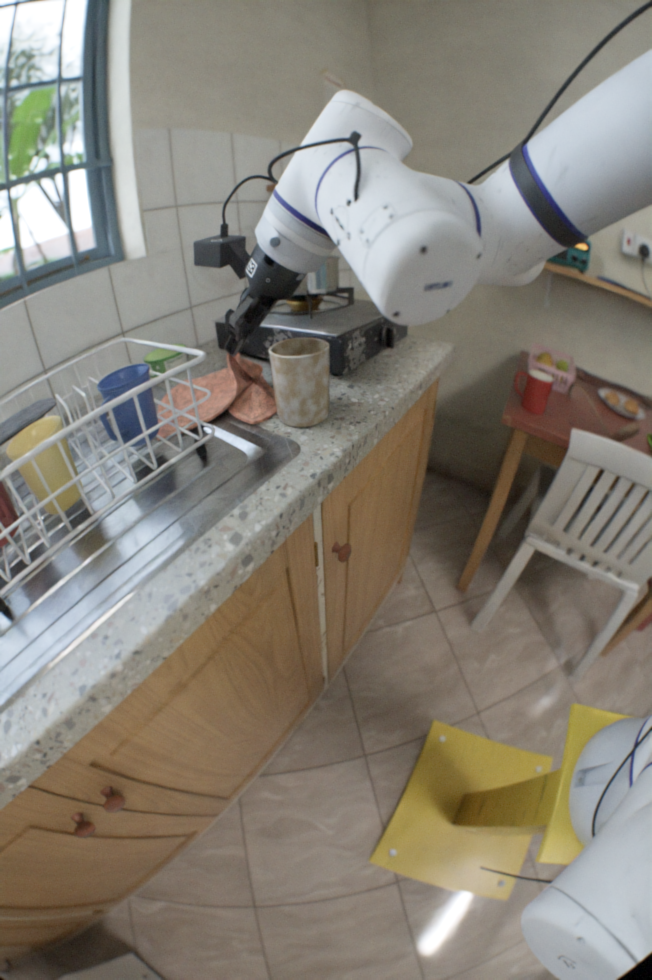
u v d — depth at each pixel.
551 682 0.829
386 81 0.854
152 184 0.530
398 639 1.075
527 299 1.073
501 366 1.295
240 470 0.374
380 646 1.063
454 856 0.478
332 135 0.220
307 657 0.624
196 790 0.440
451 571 1.275
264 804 0.671
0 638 0.200
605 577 0.684
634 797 0.091
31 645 0.196
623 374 0.909
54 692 0.172
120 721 0.245
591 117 0.089
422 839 0.542
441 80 0.733
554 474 1.039
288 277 0.354
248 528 0.307
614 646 0.774
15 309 0.412
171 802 0.366
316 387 0.410
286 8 0.443
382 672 0.987
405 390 0.518
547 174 0.151
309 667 0.661
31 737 0.138
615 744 0.202
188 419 0.476
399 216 0.180
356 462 0.430
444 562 1.314
